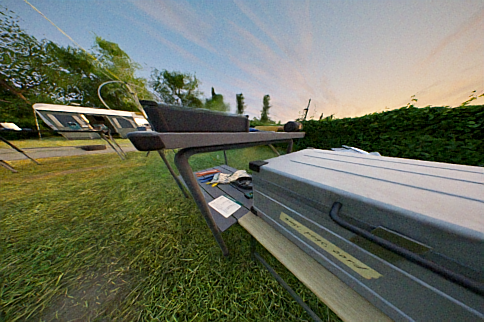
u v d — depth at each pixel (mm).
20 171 1404
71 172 1403
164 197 896
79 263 448
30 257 464
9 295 360
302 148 2641
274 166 170
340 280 151
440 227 67
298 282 394
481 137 1175
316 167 167
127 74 10123
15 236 558
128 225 629
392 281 100
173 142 131
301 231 165
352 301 133
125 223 642
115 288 377
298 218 158
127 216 694
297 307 338
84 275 410
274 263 454
